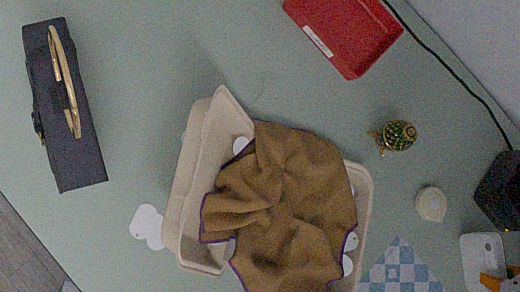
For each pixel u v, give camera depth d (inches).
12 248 55.74
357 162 27.03
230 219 23.40
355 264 24.12
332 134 27.50
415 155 27.20
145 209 26.02
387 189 26.58
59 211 25.99
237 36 29.18
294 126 27.61
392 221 26.03
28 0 29.56
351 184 26.21
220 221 23.27
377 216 26.12
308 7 29.75
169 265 25.26
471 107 28.16
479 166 27.03
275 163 24.75
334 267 23.69
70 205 26.09
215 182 24.47
